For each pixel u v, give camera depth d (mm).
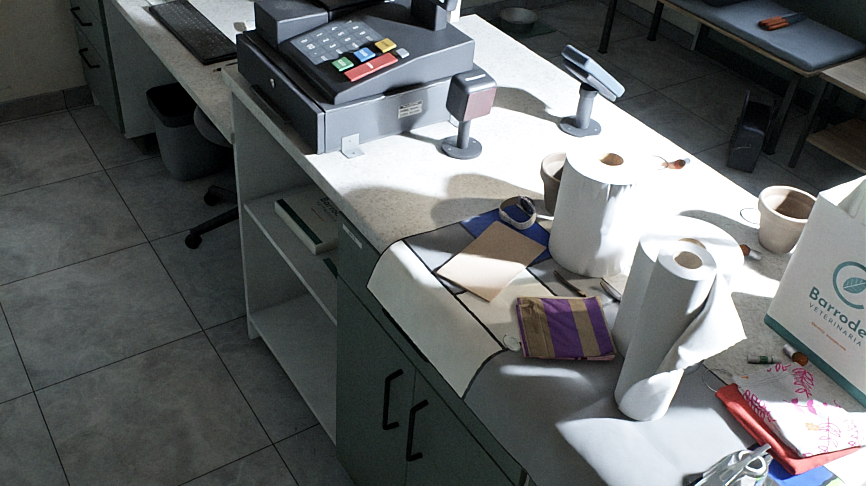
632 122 1973
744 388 1300
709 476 1099
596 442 1216
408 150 1806
